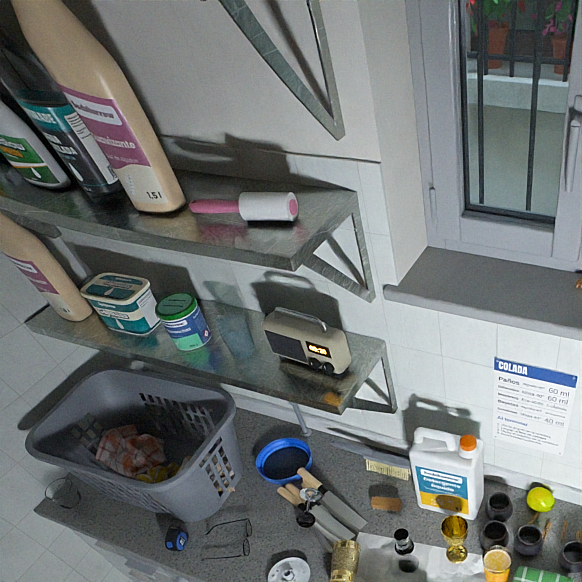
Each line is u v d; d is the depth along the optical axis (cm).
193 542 161.2
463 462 140.1
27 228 150.1
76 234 152.9
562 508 162.5
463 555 153.4
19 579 173.7
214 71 101.5
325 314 141.4
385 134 101.7
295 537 160.7
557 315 116.2
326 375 133.4
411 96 106.3
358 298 132.6
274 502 168.4
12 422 158.3
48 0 88.6
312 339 124.8
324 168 107.7
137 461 173.8
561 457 151.3
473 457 140.8
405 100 104.6
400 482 170.9
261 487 172.1
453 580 150.1
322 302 138.3
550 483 160.7
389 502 162.4
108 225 106.5
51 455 156.7
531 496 157.8
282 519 164.6
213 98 105.5
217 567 155.9
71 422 163.5
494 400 142.4
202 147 114.0
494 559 141.1
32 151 110.2
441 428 161.3
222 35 96.4
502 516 156.5
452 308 121.0
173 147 116.8
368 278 123.8
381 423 170.9
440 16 93.1
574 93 94.3
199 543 160.9
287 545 159.2
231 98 104.0
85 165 105.8
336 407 127.1
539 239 119.3
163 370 195.9
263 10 90.9
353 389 131.3
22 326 153.9
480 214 122.6
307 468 173.0
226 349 140.9
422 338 135.1
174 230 104.0
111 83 92.1
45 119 100.9
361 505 166.4
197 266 144.8
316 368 129.5
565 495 161.7
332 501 164.3
